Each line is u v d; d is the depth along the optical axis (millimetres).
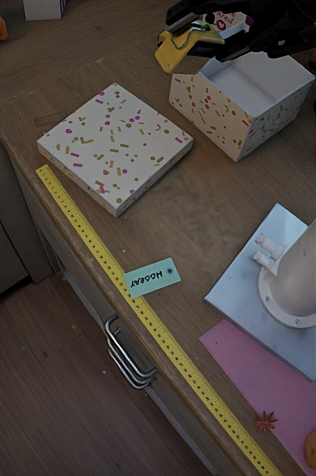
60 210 652
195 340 589
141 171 654
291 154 733
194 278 626
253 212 678
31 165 680
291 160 728
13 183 970
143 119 695
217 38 359
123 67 784
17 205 1055
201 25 349
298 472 520
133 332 598
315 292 498
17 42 800
